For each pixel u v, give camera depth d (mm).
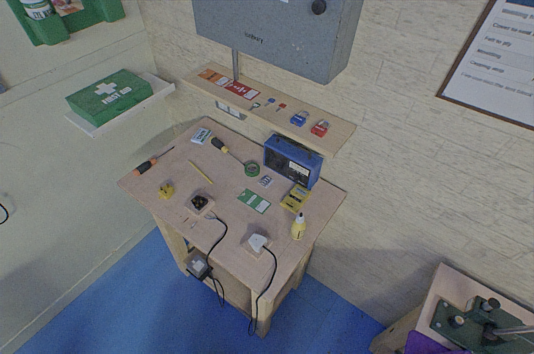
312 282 1820
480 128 720
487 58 622
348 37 730
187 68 1287
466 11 601
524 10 548
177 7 1092
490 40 601
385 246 1222
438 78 707
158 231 2024
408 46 703
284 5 690
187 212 1069
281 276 926
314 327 1659
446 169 841
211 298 1750
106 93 1172
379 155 953
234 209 1081
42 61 1045
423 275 1190
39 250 1398
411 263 1189
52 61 1070
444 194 896
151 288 1781
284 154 1086
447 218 944
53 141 1207
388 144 906
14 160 1125
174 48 1255
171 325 1654
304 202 1091
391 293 1415
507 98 645
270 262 955
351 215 1231
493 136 714
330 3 624
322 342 1612
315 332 1643
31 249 1362
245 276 924
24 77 1025
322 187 1151
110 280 1807
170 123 1699
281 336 1628
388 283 1378
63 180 1325
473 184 820
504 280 962
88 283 1765
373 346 1525
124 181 1154
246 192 1129
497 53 608
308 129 914
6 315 1429
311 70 756
